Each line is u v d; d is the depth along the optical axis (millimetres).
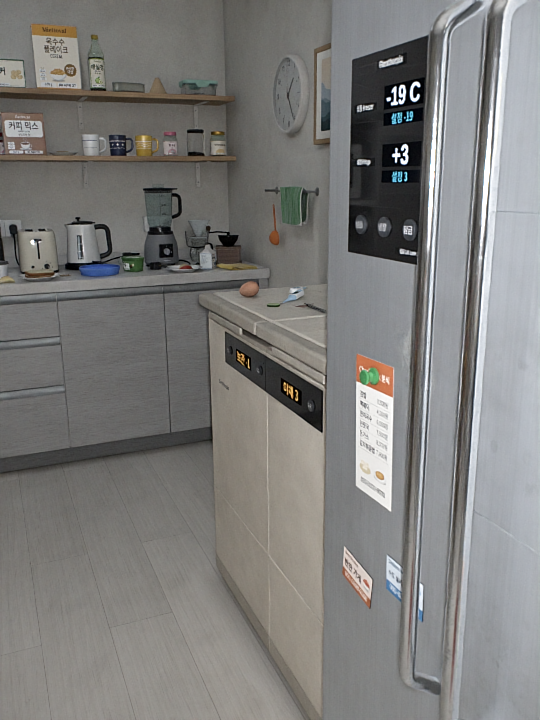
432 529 875
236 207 3576
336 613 1176
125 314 3033
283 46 2844
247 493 1870
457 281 774
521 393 698
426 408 777
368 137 911
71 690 1764
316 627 1522
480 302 663
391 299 905
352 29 923
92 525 2597
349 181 970
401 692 996
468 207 743
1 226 3248
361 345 993
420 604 919
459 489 717
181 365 3193
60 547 2445
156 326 3101
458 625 758
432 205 716
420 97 797
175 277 3060
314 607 1520
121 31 3286
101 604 2116
